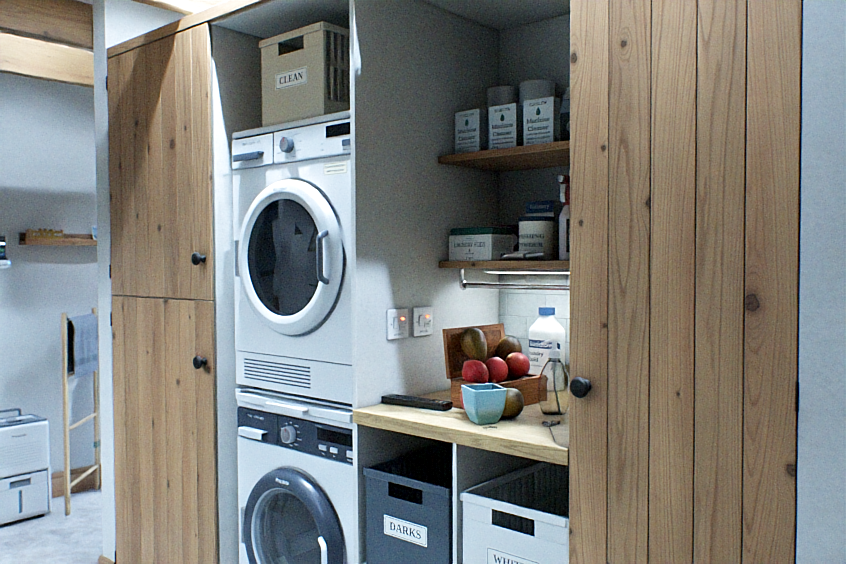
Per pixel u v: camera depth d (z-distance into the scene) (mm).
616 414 1503
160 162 2609
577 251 1550
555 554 1644
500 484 1926
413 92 2175
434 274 2263
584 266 1541
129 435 2808
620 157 1482
